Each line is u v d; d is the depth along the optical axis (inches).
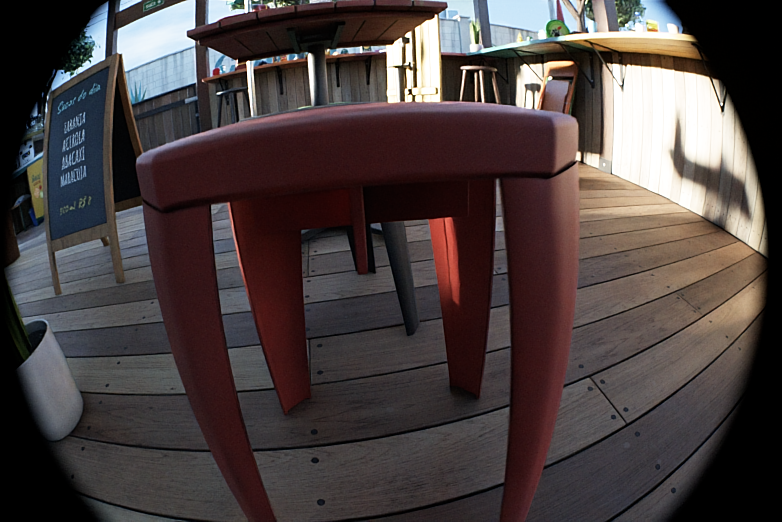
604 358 23.20
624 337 24.87
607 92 73.22
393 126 5.05
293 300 18.59
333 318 31.40
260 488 8.13
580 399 20.18
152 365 25.34
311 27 34.92
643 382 19.94
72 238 36.83
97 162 36.13
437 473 17.04
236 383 24.06
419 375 24.41
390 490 16.25
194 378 6.74
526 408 7.36
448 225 16.78
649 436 15.59
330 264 41.06
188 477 16.03
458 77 142.48
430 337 28.20
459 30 303.19
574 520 12.38
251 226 14.84
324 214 10.68
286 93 132.99
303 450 18.87
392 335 28.78
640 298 29.56
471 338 19.73
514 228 5.68
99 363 24.74
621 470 14.21
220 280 39.11
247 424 20.54
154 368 25.01
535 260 5.93
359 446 19.16
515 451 8.01
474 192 14.83
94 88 33.42
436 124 5.07
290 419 21.11
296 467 17.70
